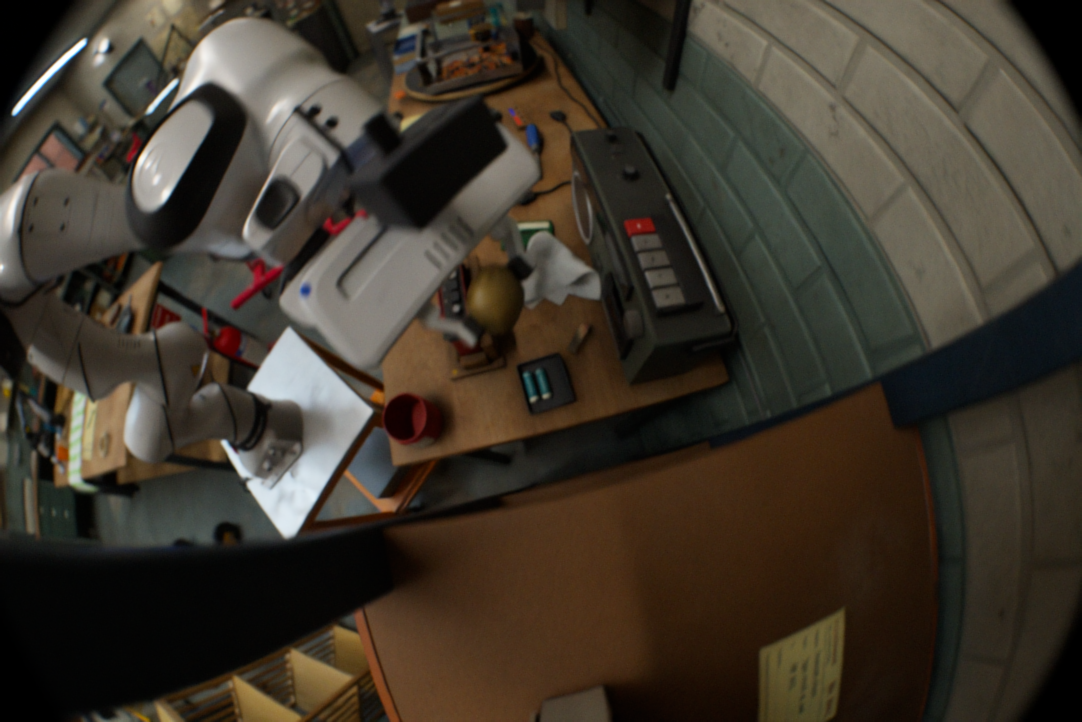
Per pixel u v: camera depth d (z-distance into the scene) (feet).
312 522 2.144
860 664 0.425
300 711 3.272
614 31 1.746
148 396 1.033
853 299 0.876
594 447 4.446
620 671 0.517
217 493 4.532
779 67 0.768
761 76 0.874
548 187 2.273
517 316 0.831
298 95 0.436
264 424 1.858
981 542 0.358
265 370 2.394
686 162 1.681
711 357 1.832
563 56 2.979
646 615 0.550
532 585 0.585
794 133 0.880
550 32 3.041
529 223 2.146
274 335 5.368
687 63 1.257
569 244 2.109
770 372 1.488
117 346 0.833
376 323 0.658
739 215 1.405
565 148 2.398
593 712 0.424
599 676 0.517
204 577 0.214
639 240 1.318
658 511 0.610
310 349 2.411
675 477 0.626
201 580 0.208
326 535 0.465
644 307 1.287
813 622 0.494
